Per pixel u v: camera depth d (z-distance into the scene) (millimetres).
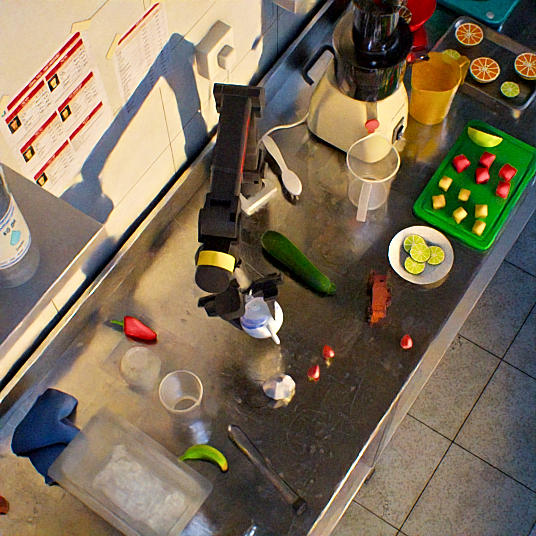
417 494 2631
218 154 1674
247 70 2108
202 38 1832
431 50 2281
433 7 2282
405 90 2096
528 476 2652
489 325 2855
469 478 2650
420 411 2736
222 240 1683
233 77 2060
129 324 1951
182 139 1997
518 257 2956
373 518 2602
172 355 1961
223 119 1685
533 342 2830
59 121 1539
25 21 1326
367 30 1982
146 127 1822
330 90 2028
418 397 2755
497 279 2923
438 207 2095
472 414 2732
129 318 1959
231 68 2025
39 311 1266
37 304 1250
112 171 1795
